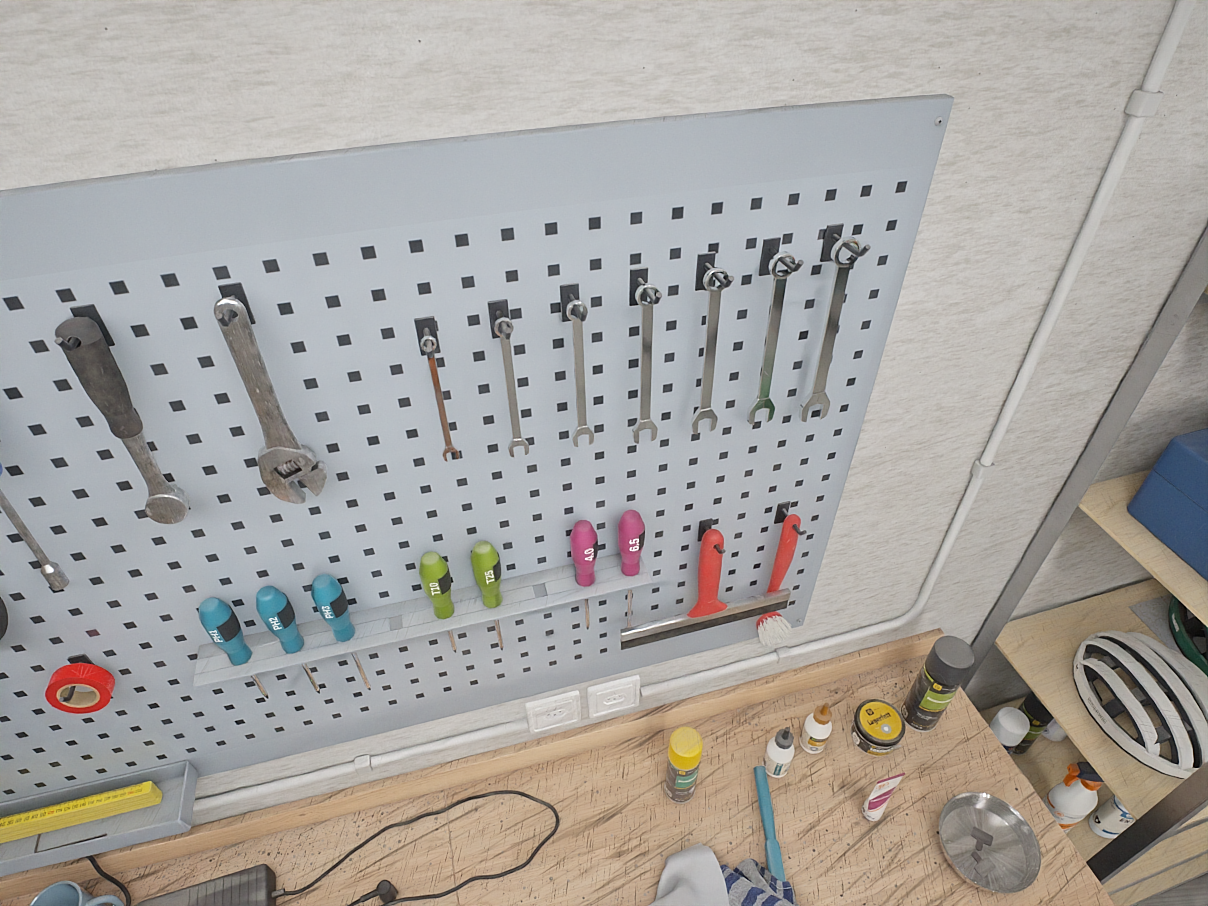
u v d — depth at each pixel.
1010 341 0.876
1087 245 0.782
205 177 0.501
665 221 0.624
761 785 1.125
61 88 0.457
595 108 0.563
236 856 1.089
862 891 1.045
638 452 0.795
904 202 0.679
